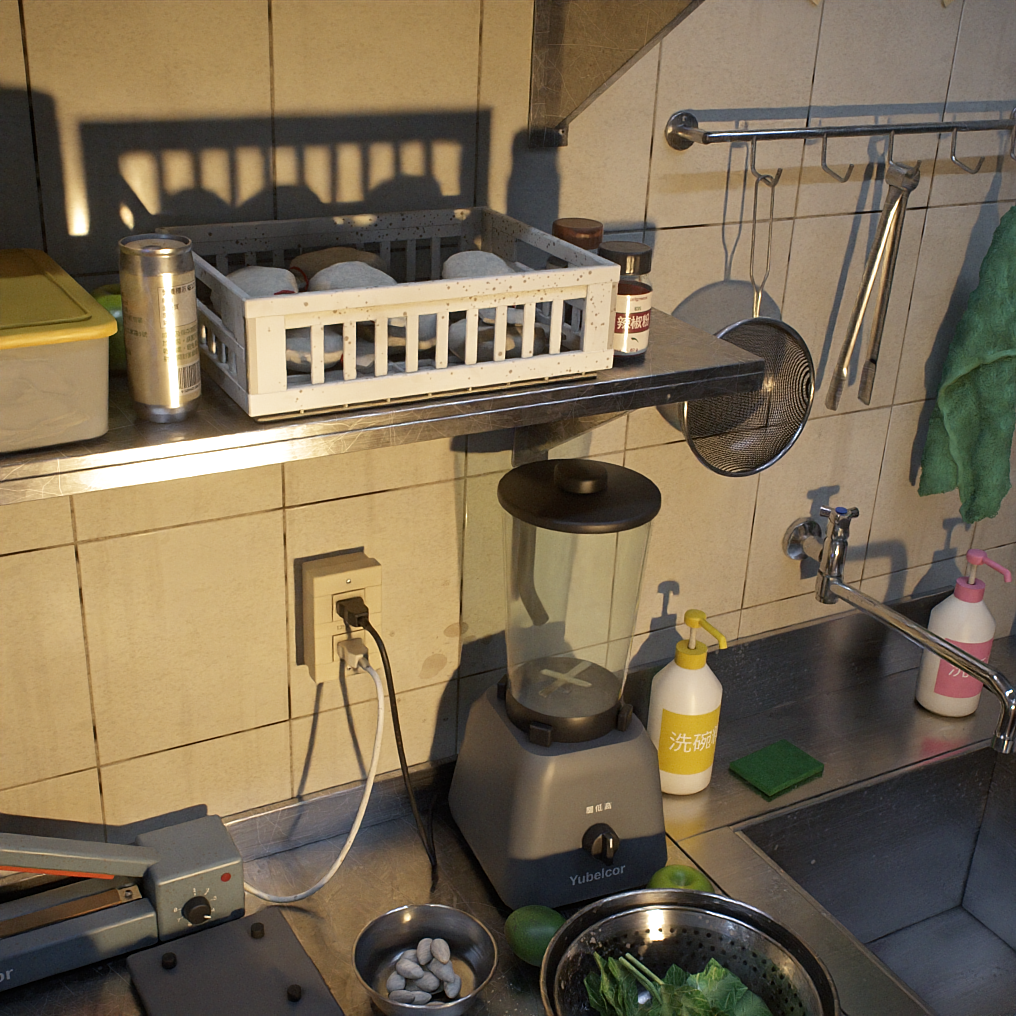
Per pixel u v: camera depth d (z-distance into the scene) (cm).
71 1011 127.1
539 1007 130.3
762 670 176.9
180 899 133.3
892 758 171.9
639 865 143.9
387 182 125.5
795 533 169.9
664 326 130.0
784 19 139.7
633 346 118.9
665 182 140.6
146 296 95.7
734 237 147.9
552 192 134.5
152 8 109.5
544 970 121.2
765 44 139.8
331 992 130.8
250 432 100.0
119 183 113.7
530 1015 129.3
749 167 145.1
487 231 128.1
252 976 129.3
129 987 130.2
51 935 129.1
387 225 124.2
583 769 137.9
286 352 108.2
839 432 168.1
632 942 130.9
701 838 155.2
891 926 181.9
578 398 113.6
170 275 95.6
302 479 133.7
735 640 173.5
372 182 124.7
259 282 108.6
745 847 154.1
